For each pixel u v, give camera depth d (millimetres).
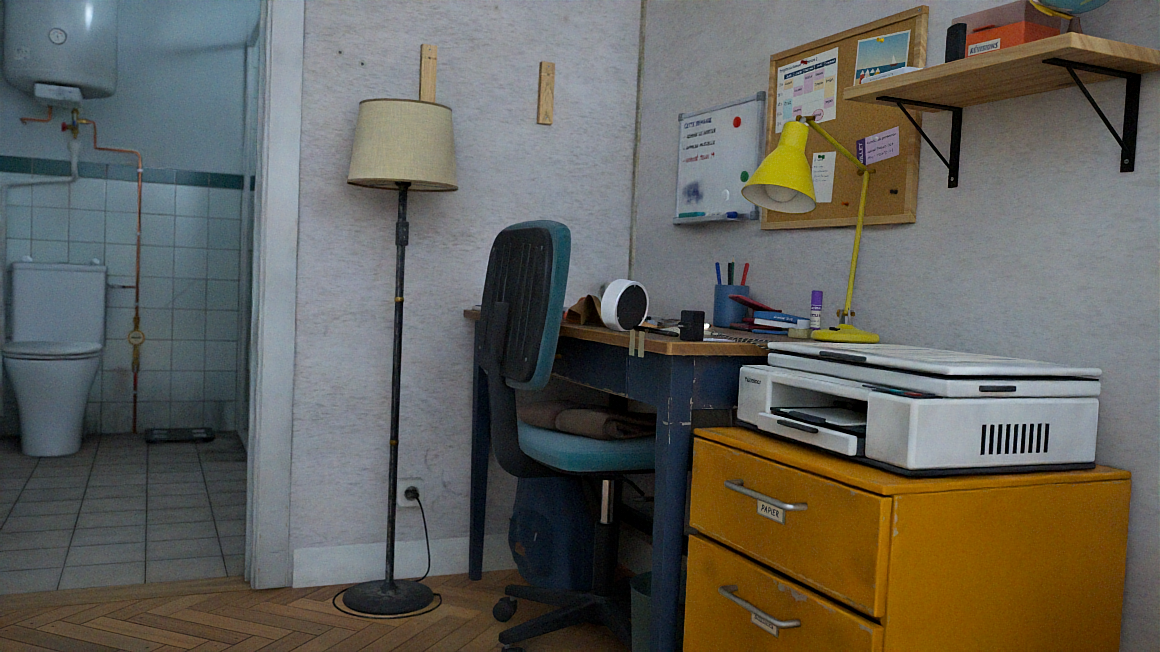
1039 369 1295
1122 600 1372
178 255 4637
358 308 2535
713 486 1530
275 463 2458
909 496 1194
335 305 2510
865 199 1850
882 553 1185
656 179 2725
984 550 1254
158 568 2597
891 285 1852
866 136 1906
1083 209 1473
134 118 4527
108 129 4485
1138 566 1380
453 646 2157
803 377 1444
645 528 2585
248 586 2487
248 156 4716
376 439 2578
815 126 1714
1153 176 1371
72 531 2909
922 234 1780
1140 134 1390
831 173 2001
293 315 2452
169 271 4625
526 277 1971
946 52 1500
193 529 2990
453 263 2633
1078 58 1316
